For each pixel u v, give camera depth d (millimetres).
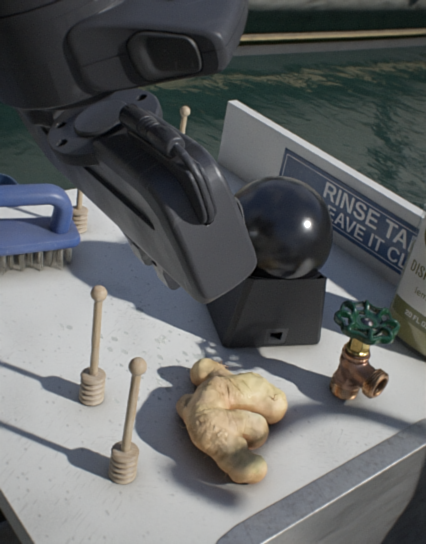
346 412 625
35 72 318
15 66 318
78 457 537
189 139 335
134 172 328
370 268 836
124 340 658
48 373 607
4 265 720
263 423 555
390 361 695
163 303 715
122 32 308
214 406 553
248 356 668
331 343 704
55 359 622
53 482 515
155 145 314
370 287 802
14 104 338
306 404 626
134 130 328
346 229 850
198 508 516
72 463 532
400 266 800
